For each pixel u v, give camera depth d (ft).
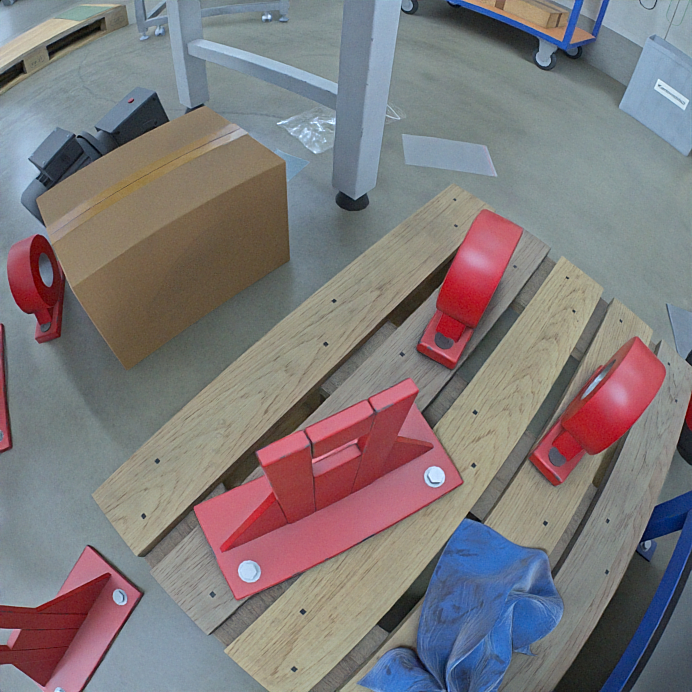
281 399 1.798
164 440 1.658
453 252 2.317
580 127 4.300
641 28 4.691
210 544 1.436
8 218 2.913
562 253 3.063
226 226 2.147
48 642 1.249
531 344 2.034
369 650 1.370
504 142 3.804
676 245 3.377
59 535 1.772
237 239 2.280
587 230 3.253
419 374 1.906
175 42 2.954
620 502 1.641
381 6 1.751
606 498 1.651
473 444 1.758
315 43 4.824
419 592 1.846
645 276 3.067
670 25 4.219
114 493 1.517
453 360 1.872
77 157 2.472
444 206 2.482
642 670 0.956
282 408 1.778
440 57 4.871
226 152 2.134
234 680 1.542
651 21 4.439
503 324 2.666
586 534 1.567
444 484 1.625
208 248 2.160
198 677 1.523
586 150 4.003
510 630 1.240
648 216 3.537
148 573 1.764
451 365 1.895
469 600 1.384
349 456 1.116
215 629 1.336
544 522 1.594
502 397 1.877
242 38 4.908
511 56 5.332
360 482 1.457
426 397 1.853
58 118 3.806
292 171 3.266
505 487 1.736
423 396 1.854
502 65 5.026
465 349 1.989
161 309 2.196
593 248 3.145
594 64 5.925
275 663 1.259
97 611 1.577
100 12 5.091
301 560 1.441
